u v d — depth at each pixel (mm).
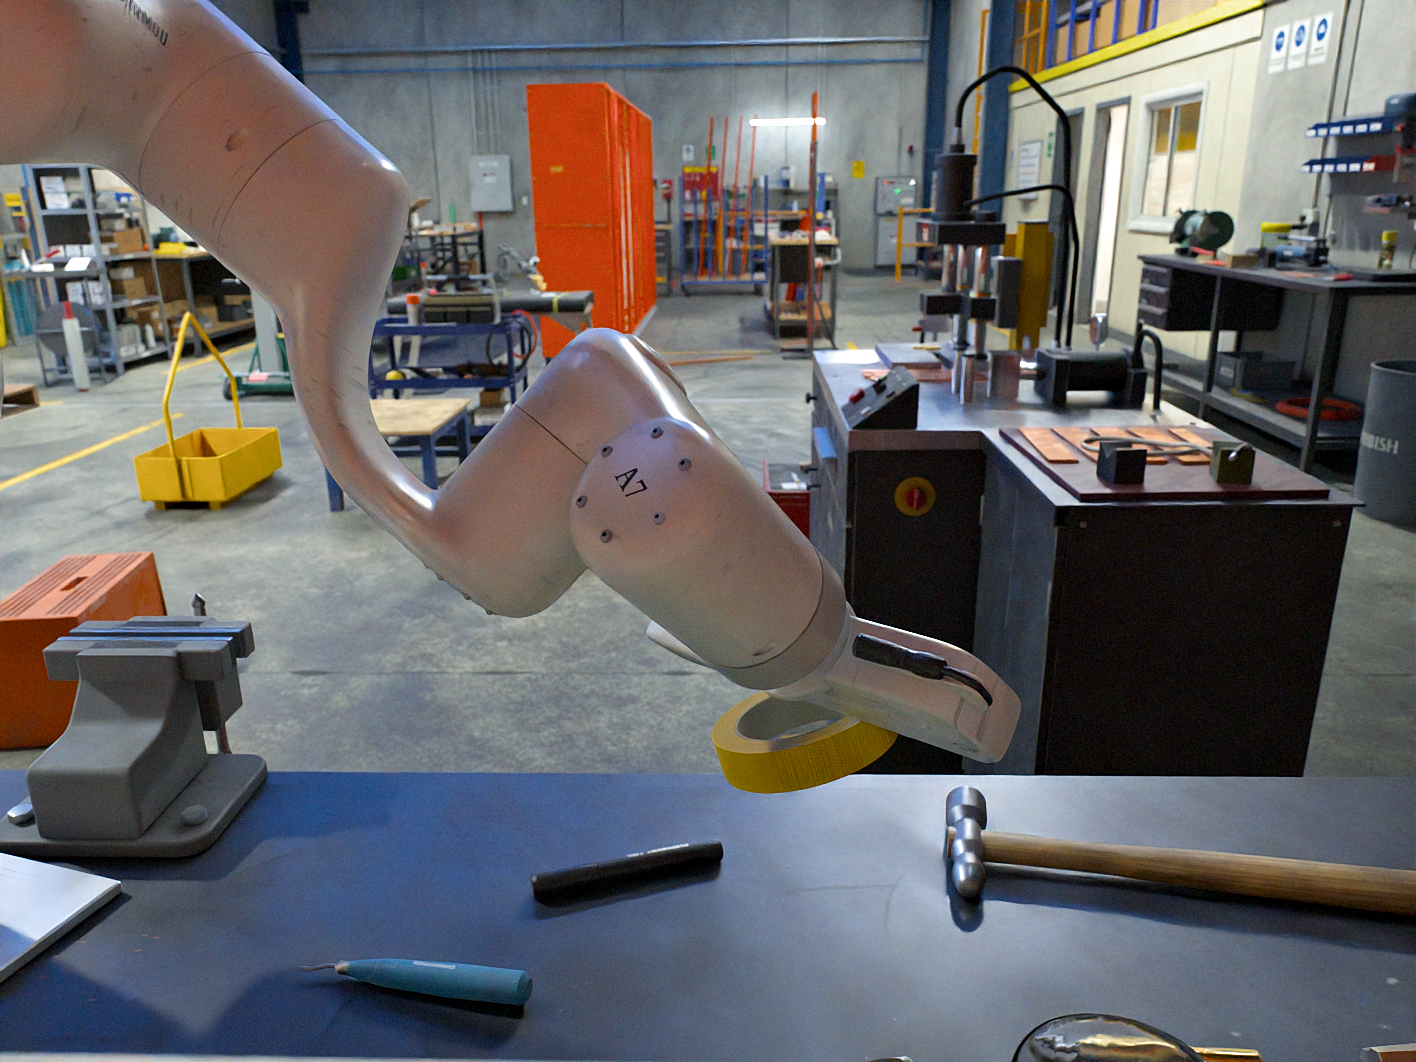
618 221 8720
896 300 13043
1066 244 2858
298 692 3029
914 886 729
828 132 17631
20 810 797
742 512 413
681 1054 591
